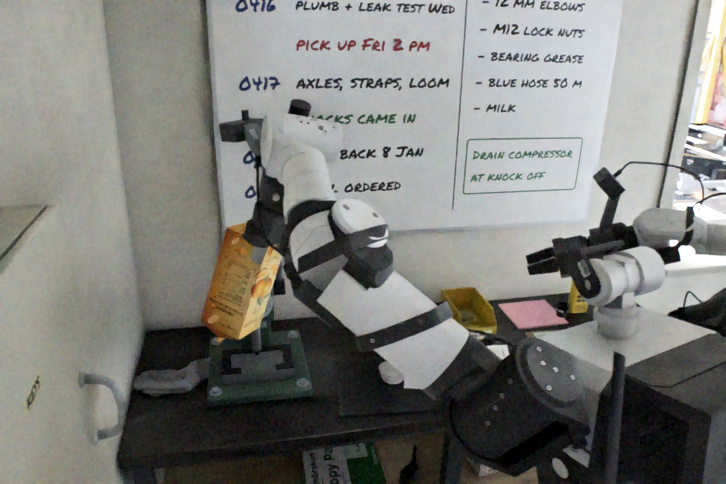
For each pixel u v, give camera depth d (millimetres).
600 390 642
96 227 1100
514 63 1471
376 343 638
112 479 747
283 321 1616
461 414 660
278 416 1236
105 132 1218
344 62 1378
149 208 1426
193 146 1391
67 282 627
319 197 716
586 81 1534
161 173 1399
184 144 1384
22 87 736
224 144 1392
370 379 1363
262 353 1376
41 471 498
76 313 653
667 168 1708
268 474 1561
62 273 612
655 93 1610
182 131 1371
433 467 1598
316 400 1291
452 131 1507
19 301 485
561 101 1541
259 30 1308
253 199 1462
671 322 777
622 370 598
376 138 1470
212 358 1398
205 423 1206
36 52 794
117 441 1134
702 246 1023
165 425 1195
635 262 731
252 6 1284
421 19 1377
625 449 651
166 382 1288
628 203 1738
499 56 1455
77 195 980
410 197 1555
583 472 686
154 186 1407
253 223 962
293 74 1363
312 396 1304
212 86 1334
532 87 1507
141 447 1130
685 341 712
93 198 1090
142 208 1422
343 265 675
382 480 1484
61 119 906
